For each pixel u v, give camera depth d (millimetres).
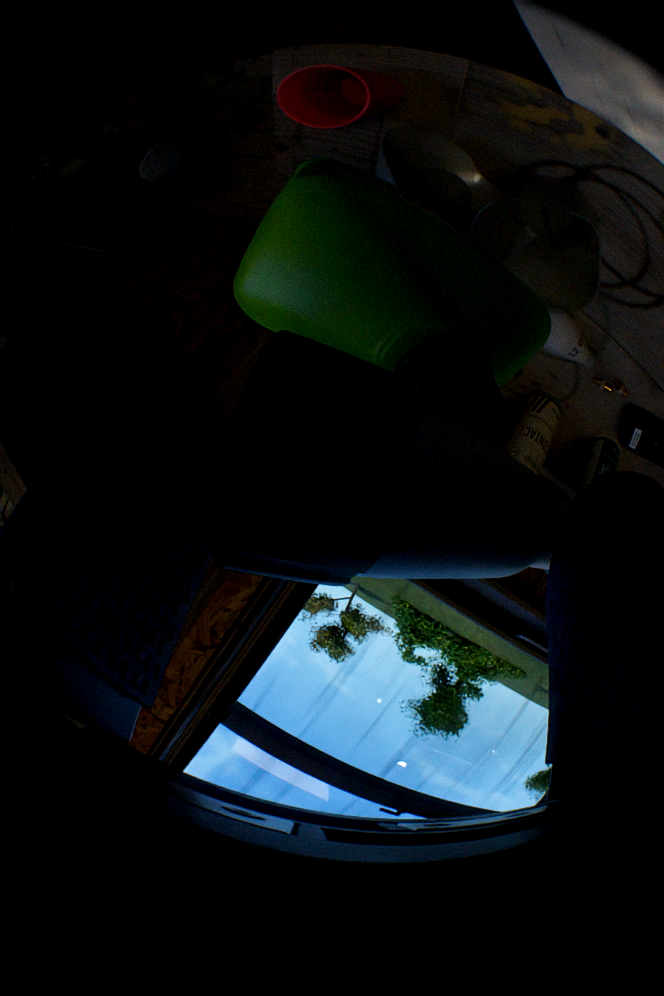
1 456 316
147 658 50
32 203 748
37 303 707
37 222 925
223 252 725
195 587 69
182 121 348
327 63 128
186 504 59
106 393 629
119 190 333
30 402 622
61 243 763
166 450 51
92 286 676
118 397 627
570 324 341
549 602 70
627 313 286
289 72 152
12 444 405
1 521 429
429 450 51
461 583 664
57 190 340
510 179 237
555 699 55
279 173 384
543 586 573
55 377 638
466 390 79
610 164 116
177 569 59
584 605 56
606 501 55
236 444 69
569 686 51
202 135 354
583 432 522
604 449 472
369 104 157
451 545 56
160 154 324
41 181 536
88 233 791
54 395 610
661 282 204
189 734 558
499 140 188
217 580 528
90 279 716
